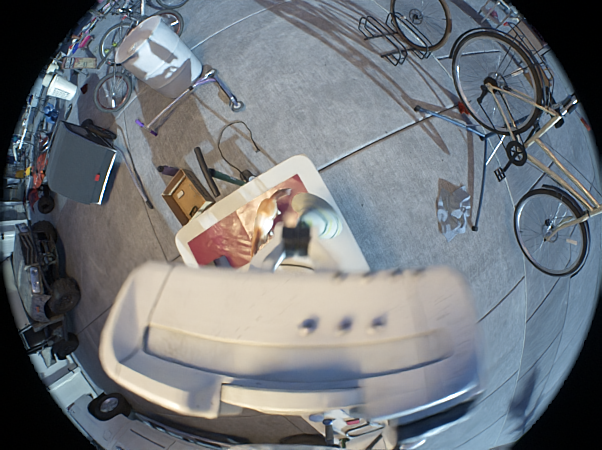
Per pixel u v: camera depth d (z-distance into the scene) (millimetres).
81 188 1074
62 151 804
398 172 1301
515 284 1248
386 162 1304
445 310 78
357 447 320
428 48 1034
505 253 1249
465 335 66
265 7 1254
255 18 1274
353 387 57
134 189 1479
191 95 1376
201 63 1349
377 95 1268
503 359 1295
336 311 82
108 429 906
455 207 1235
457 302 80
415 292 87
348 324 75
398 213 1321
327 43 1257
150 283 86
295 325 77
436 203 1291
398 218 1323
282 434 1568
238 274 96
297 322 78
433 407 52
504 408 1316
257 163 1373
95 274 1628
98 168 1163
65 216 1661
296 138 1340
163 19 1334
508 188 1206
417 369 59
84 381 2009
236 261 658
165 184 1444
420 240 1319
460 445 1434
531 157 617
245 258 655
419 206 1304
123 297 73
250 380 58
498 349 1298
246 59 1319
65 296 1379
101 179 1263
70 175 947
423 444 1463
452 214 1246
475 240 1276
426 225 1309
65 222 1668
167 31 747
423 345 68
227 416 1604
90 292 1676
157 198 1459
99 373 1923
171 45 851
